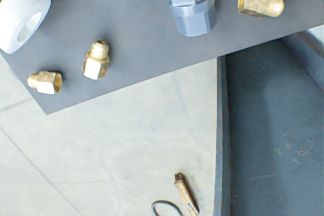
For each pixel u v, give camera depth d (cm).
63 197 242.5
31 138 191.4
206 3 19.1
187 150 174.7
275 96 61.8
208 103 147.6
